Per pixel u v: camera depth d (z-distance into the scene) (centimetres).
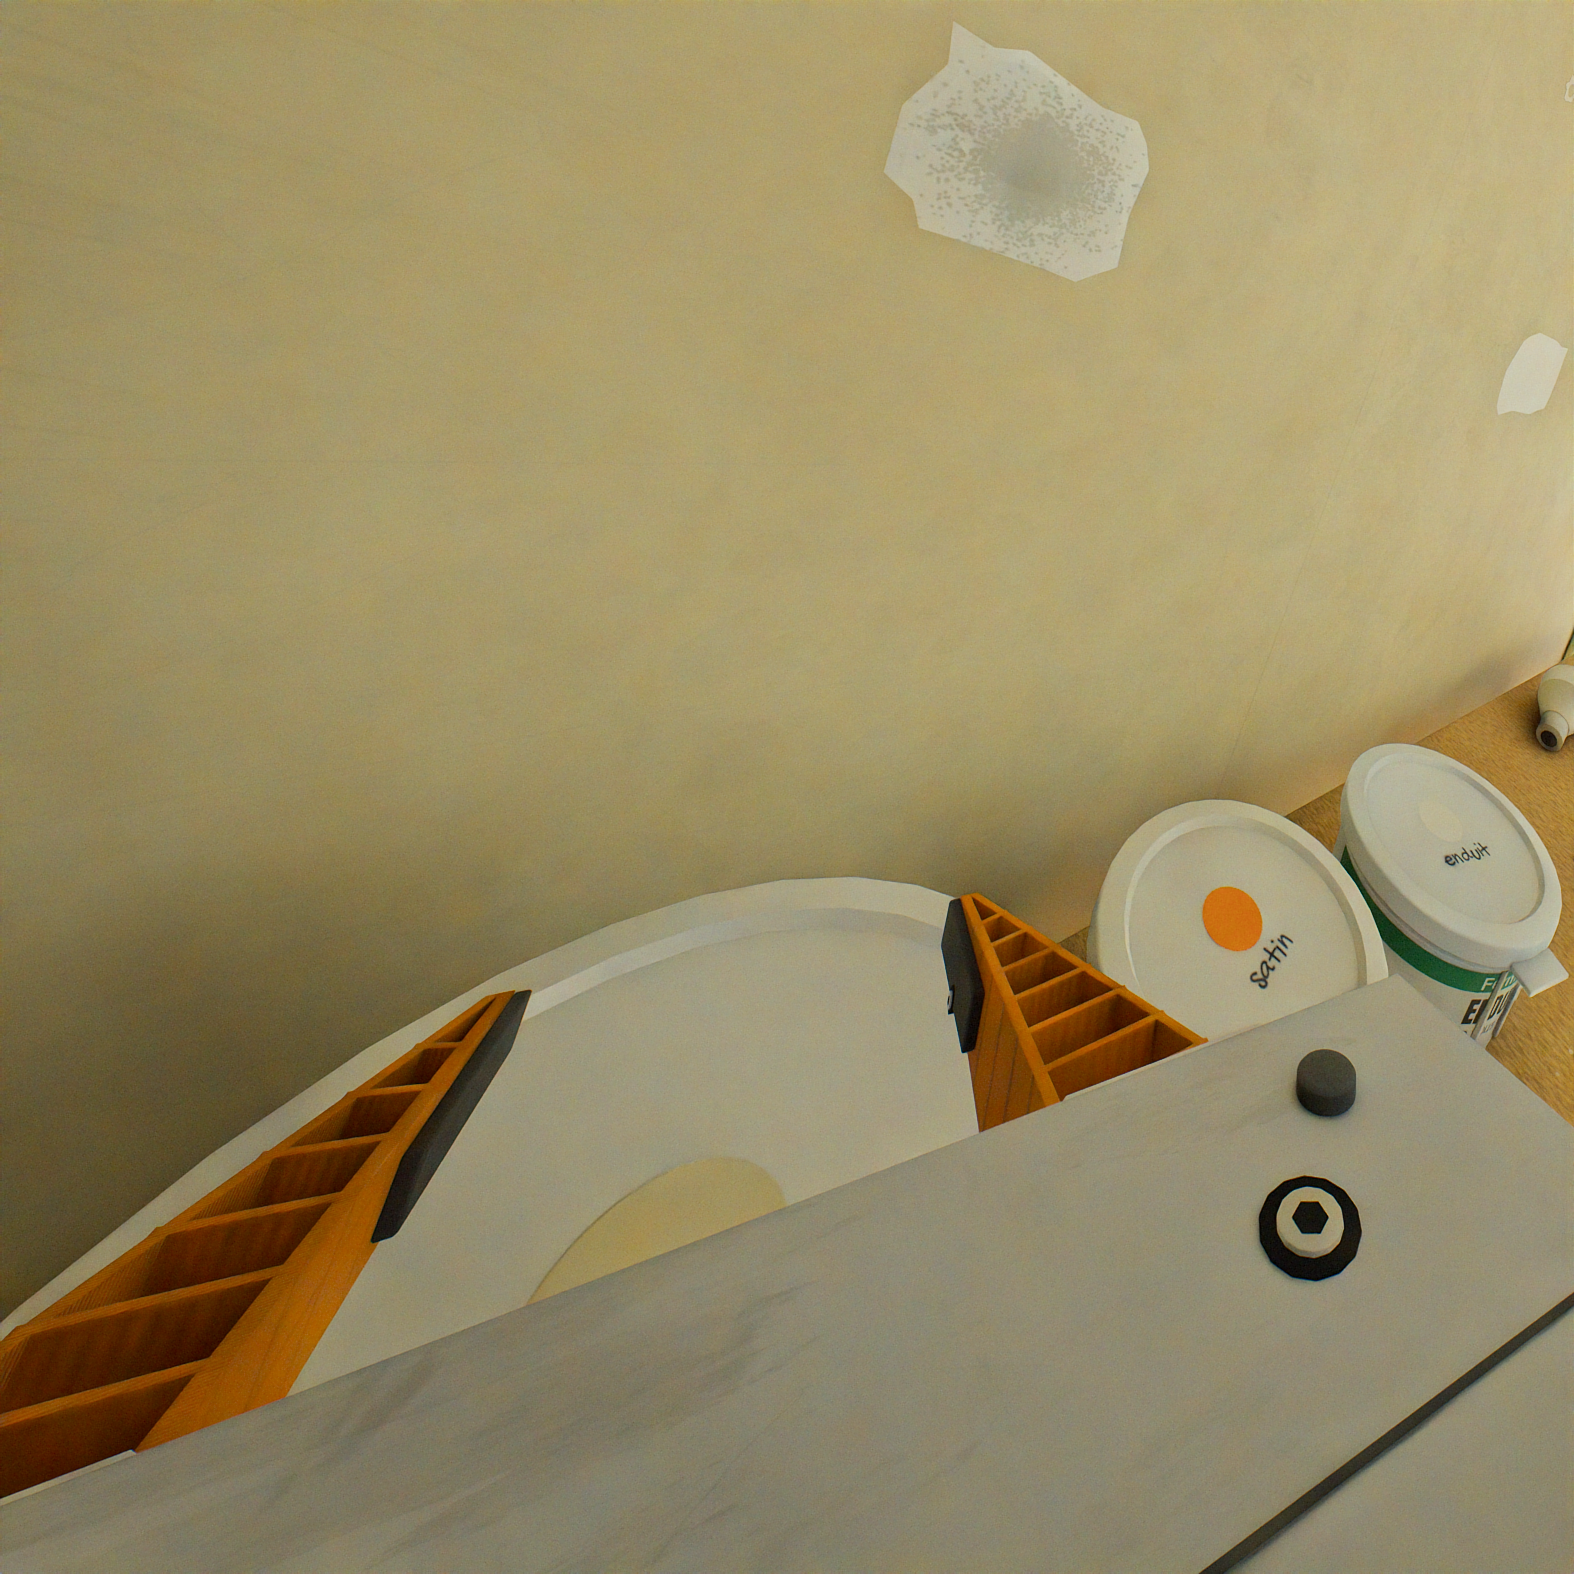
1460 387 53.7
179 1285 6.3
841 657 25.4
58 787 14.5
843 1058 16.0
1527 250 55.2
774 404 21.6
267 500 15.3
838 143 20.9
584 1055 14.6
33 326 12.9
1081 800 36.5
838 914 18.5
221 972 16.8
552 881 21.0
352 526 16.3
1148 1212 5.4
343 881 17.8
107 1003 15.7
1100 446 31.0
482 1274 11.7
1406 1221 5.5
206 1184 11.5
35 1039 15.1
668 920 17.0
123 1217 16.8
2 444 13.0
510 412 17.6
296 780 16.8
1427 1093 6.8
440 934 19.5
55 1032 15.3
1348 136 36.8
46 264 12.8
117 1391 5.1
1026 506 29.1
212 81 13.5
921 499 25.8
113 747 14.8
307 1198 6.7
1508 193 50.5
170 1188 11.3
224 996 16.9
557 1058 14.4
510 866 20.2
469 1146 12.9
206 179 13.7
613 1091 14.2
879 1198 5.4
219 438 14.7
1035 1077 8.4
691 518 20.9
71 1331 5.6
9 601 13.5
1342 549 48.0
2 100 12.1
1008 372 26.9
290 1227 6.6
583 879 21.6
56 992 15.2
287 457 15.4
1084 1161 5.8
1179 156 29.6
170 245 13.6
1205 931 27.0
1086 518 31.5
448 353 16.6
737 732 23.6
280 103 14.1
